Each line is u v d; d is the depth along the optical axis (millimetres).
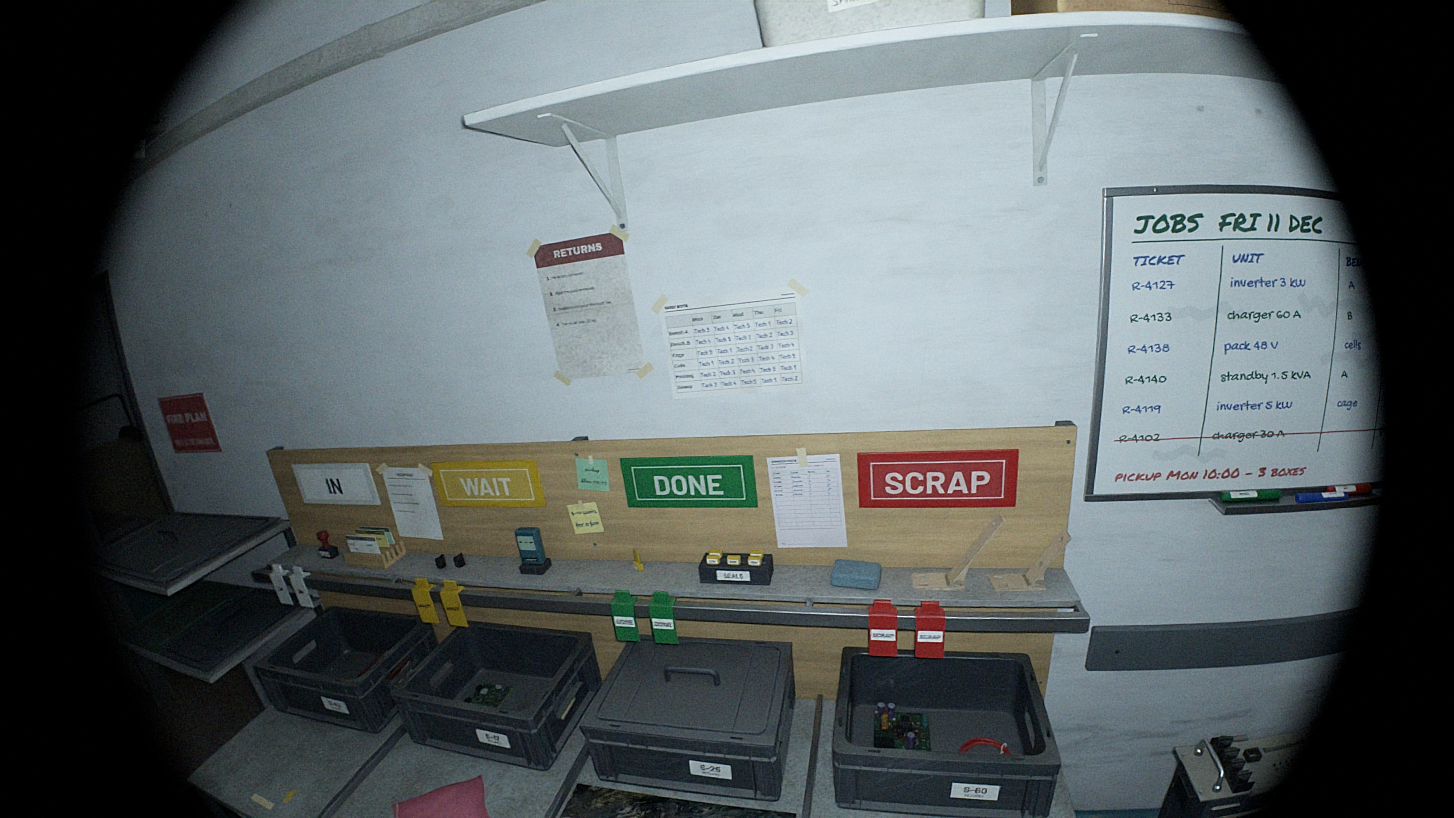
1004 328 1049
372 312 1352
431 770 1235
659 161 1090
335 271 1339
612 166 1108
